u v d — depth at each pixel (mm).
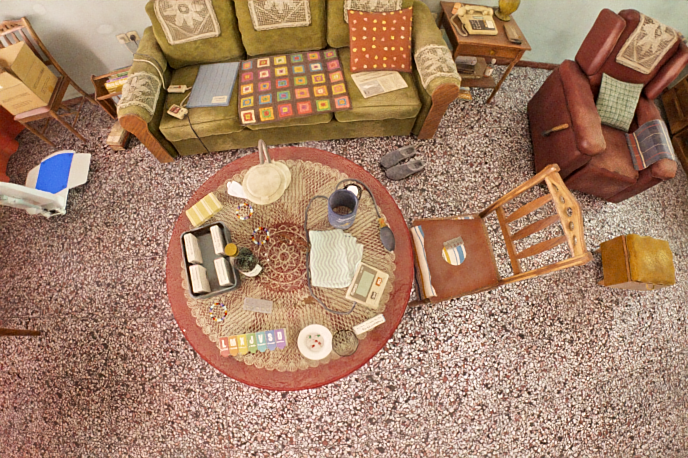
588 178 1681
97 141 2056
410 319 1684
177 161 1993
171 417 1463
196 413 1480
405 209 1902
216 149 1899
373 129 1892
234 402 1512
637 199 1986
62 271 1712
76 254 1755
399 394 1547
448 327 1670
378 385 1563
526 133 2139
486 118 2168
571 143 1571
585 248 875
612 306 1703
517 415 1494
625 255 1524
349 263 1018
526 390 1542
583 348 1615
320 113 1619
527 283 1757
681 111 2051
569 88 1587
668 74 1352
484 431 1470
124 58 1910
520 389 1545
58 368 1502
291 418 1495
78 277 1704
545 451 1414
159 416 1459
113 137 1929
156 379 1529
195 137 1685
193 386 1529
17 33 1430
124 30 1690
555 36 2053
